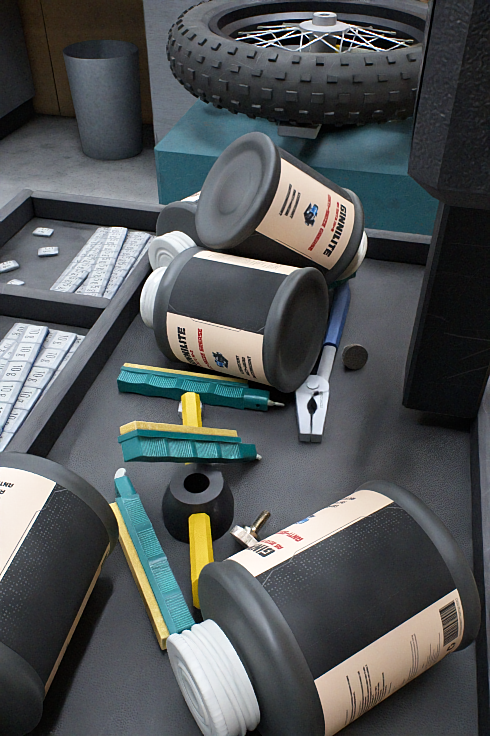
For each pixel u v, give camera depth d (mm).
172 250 533
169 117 2497
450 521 405
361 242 536
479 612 292
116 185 2705
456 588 288
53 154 2945
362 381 505
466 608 290
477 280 380
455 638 293
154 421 470
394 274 625
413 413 479
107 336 512
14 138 3087
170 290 462
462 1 148
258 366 443
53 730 311
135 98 2800
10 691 261
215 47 1209
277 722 264
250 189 468
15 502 304
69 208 688
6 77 3002
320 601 268
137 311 569
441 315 400
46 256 644
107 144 2847
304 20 1560
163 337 473
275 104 1187
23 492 309
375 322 565
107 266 605
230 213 479
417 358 424
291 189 462
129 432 342
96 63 2621
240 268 455
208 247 537
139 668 334
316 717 257
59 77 3200
